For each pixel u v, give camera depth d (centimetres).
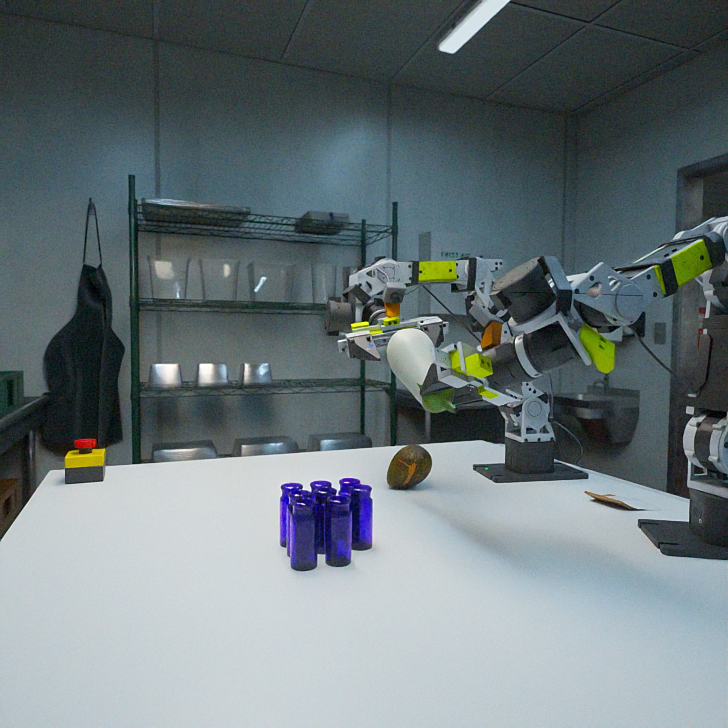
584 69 296.1
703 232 79.0
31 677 47.5
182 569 69.9
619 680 47.7
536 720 42.6
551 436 117.7
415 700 44.9
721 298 78.3
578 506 97.6
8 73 249.6
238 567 70.6
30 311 257.0
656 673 48.7
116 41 264.3
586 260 354.7
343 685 46.7
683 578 68.3
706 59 276.9
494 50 277.3
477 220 337.9
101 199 265.2
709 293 78.8
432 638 54.2
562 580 67.5
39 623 56.5
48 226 258.0
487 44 271.7
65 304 262.0
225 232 286.1
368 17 249.5
